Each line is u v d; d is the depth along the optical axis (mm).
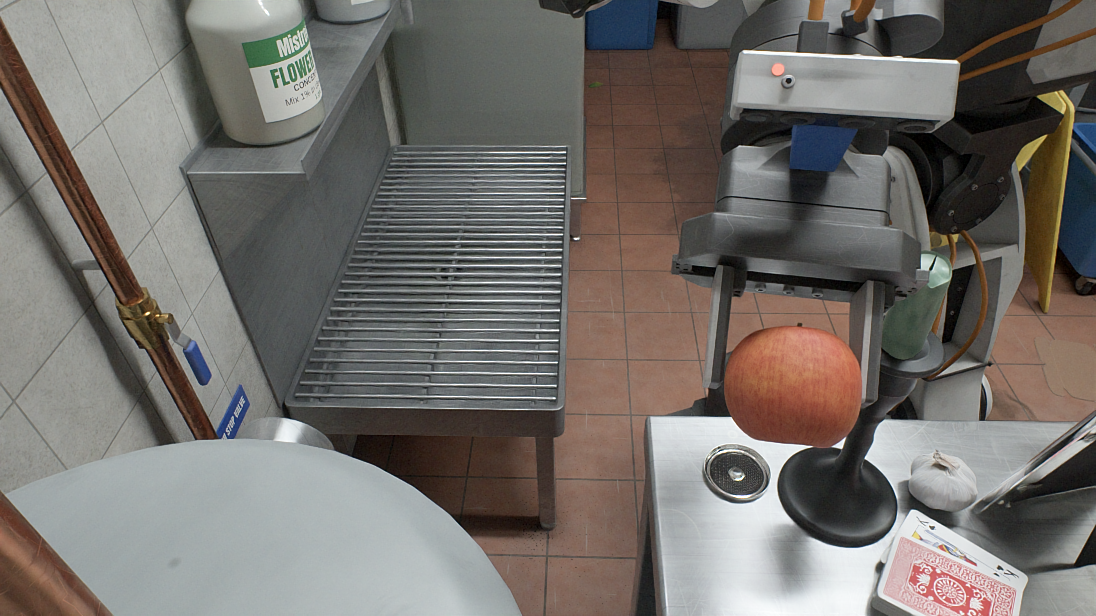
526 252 1797
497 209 1948
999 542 567
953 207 845
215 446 472
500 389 1449
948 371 946
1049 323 2053
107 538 417
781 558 561
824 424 320
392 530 419
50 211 755
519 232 1863
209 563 403
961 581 525
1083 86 2104
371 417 1338
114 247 771
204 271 1065
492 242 1711
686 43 3620
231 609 381
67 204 724
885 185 359
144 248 918
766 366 327
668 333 2062
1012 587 521
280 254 1320
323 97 1175
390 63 2090
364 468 474
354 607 383
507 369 1491
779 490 604
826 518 575
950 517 585
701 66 3479
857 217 356
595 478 1692
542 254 1683
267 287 1266
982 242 940
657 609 559
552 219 1775
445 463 1736
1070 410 1811
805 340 326
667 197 2605
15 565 161
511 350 1429
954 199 834
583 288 2225
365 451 1770
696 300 2168
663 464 632
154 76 937
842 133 334
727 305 363
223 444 475
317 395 1352
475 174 1948
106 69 842
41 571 168
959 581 525
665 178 2705
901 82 300
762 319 2097
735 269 375
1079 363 1930
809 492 588
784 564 558
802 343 326
